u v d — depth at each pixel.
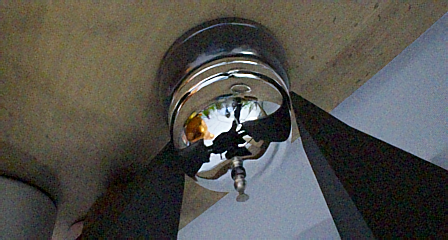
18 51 0.095
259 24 0.098
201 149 0.085
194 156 0.088
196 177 0.095
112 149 0.143
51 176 0.154
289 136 0.092
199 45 0.091
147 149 0.146
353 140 0.056
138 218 0.084
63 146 0.136
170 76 0.097
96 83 0.110
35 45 0.094
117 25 0.093
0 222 0.132
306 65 0.117
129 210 0.081
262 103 0.082
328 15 0.100
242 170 0.091
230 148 0.083
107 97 0.116
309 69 0.119
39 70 0.102
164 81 0.101
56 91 0.110
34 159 0.141
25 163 0.143
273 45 0.096
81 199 0.177
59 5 0.085
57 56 0.099
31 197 0.152
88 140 0.135
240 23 0.093
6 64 0.098
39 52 0.096
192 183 0.178
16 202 0.143
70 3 0.085
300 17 0.100
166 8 0.091
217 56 0.090
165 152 0.104
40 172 0.150
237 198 0.086
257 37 0.093
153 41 0.100
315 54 0.113
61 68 0.103
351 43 0.111
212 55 0.090
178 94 0.093
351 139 0.056
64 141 0.134
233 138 0.082
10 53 0.095
